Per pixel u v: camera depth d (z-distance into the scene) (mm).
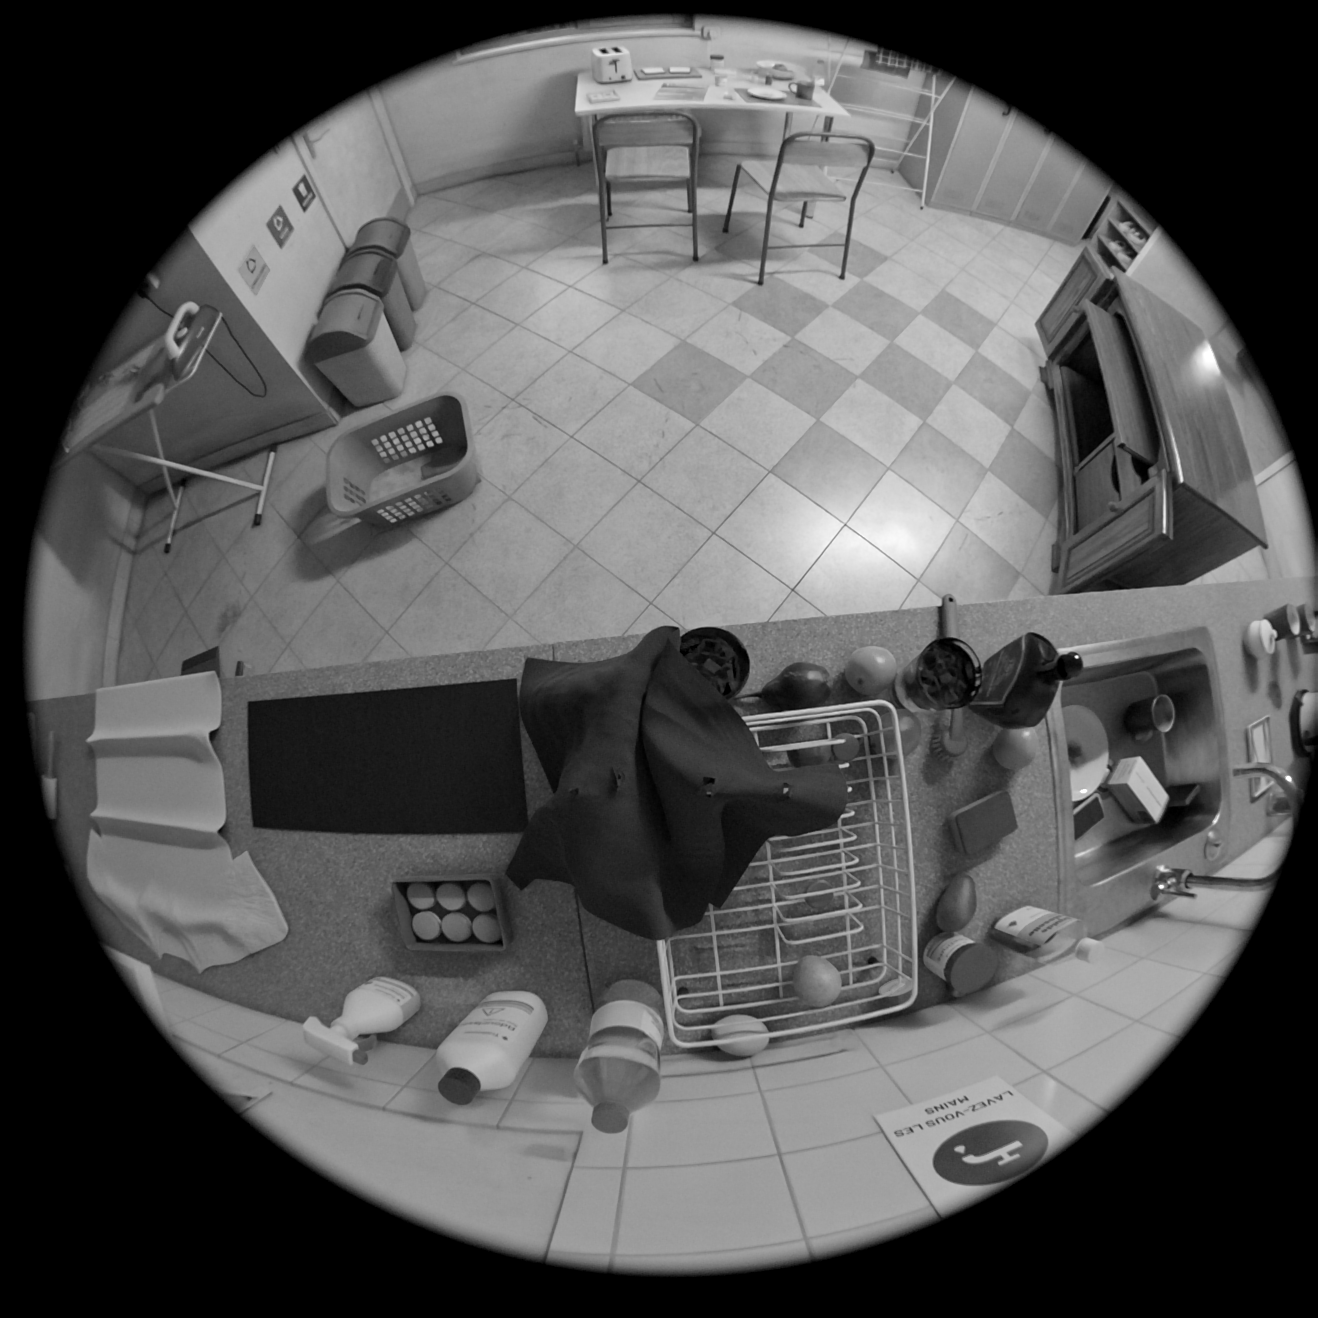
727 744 637
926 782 750
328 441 1925
